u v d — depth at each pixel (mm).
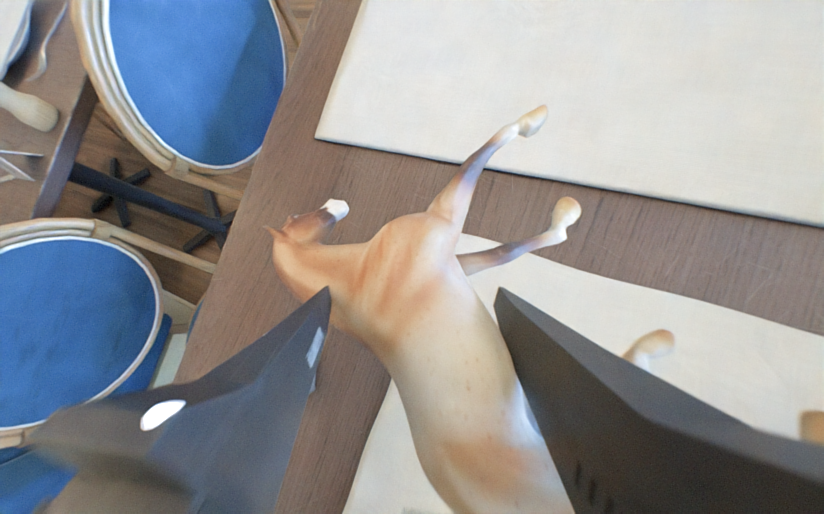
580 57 238
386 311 102
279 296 302
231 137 472
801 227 187
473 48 269
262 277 313
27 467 627
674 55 218
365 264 109
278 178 325
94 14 302
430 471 89
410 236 104
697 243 202
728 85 205
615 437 54
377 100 291
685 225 205
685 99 211
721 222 200
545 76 245
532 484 78
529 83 248
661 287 205
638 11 230
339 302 114
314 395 275
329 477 259
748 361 185
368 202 286
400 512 236
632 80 224
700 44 214
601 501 59
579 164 228
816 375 175
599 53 234
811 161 186
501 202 247
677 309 199
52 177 484
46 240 407
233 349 311
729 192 197
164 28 348
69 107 483
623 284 211
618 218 219
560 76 241
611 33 234
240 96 459
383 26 301
